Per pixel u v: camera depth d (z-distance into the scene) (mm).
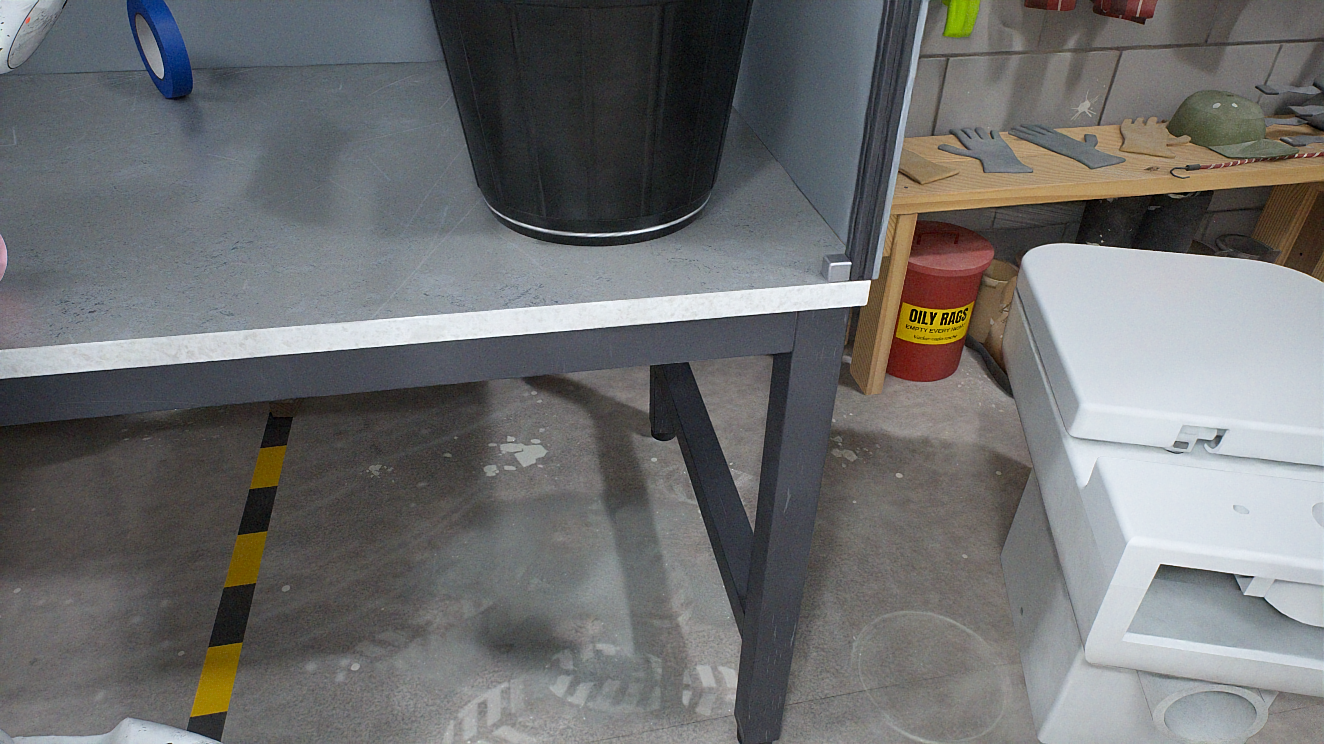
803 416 823
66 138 976
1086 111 1895
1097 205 1852
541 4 628
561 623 1316
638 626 1313
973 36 1745
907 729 1180
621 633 1301
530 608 1337
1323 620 803
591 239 770
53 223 797
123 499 1519
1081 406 916
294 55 1220
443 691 1215
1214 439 959
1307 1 1861
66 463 1594
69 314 666
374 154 953
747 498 1551
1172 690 966
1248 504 799
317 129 1015
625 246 779
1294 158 1745
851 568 1418
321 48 1222
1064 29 1779
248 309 677
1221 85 1936
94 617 1309
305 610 1327
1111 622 819
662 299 707
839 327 771
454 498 1537
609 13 632
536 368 734
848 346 1971
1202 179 1675
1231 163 1696
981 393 1829
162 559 1407
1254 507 796
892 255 1627
